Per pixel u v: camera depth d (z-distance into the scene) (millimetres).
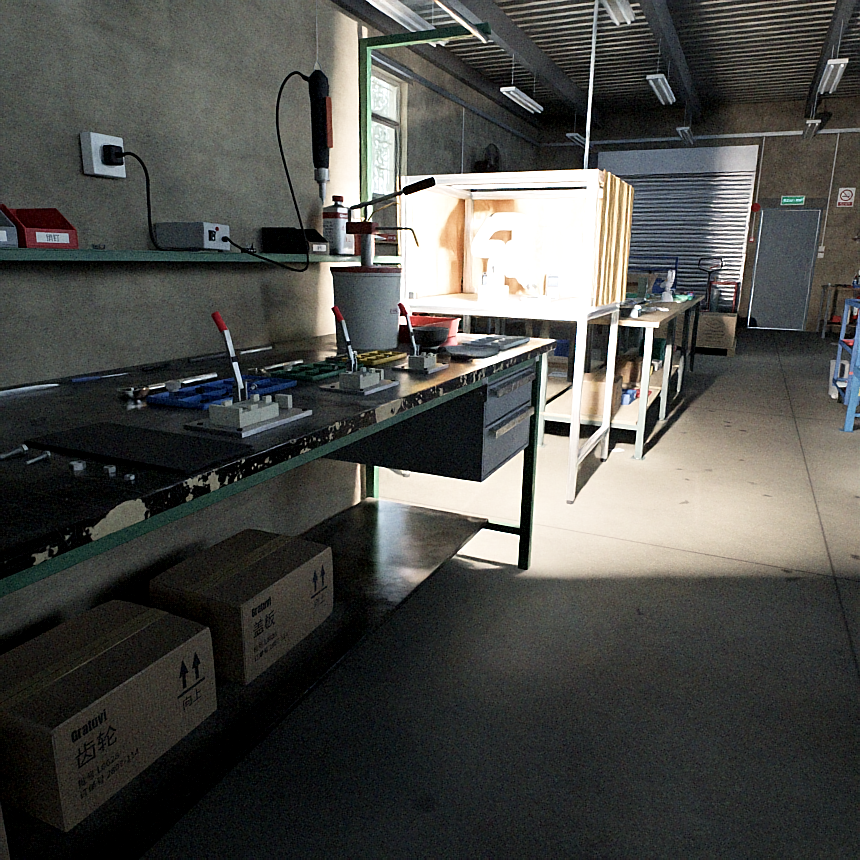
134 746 1236
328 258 2050
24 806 1159
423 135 8858
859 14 7402
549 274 3511
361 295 1950
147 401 1234
